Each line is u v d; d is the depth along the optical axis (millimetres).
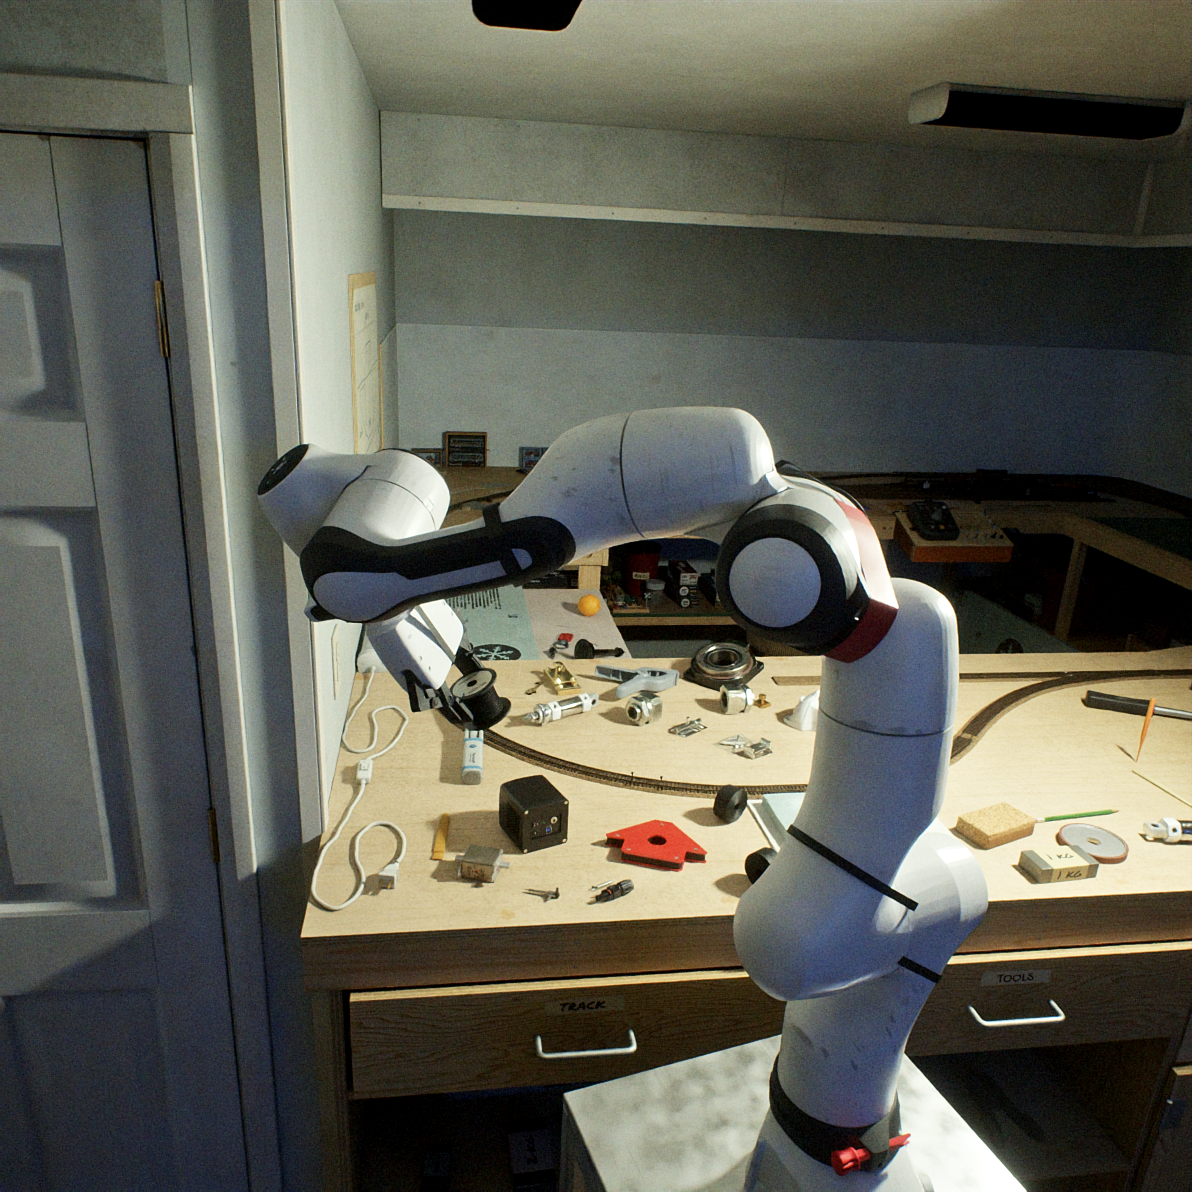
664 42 1921
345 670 1842
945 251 4169
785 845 836
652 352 4121
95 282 1180
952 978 1399
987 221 3325
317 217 1470
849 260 4125
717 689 2030
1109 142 2942
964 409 4401
